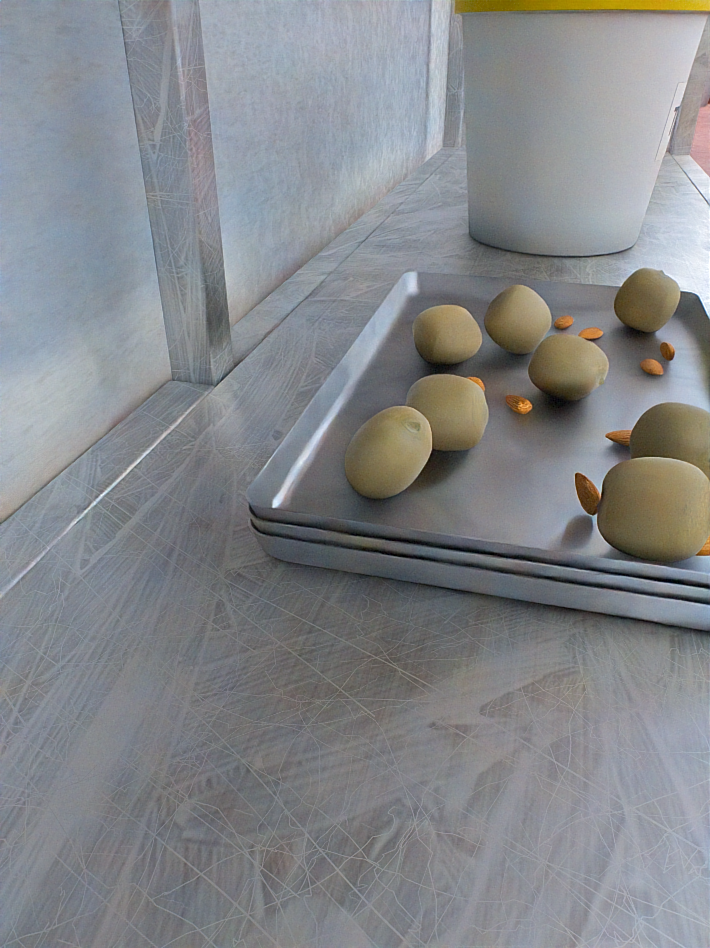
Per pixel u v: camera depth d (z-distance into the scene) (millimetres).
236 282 777
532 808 253
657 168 860
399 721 285
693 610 314
